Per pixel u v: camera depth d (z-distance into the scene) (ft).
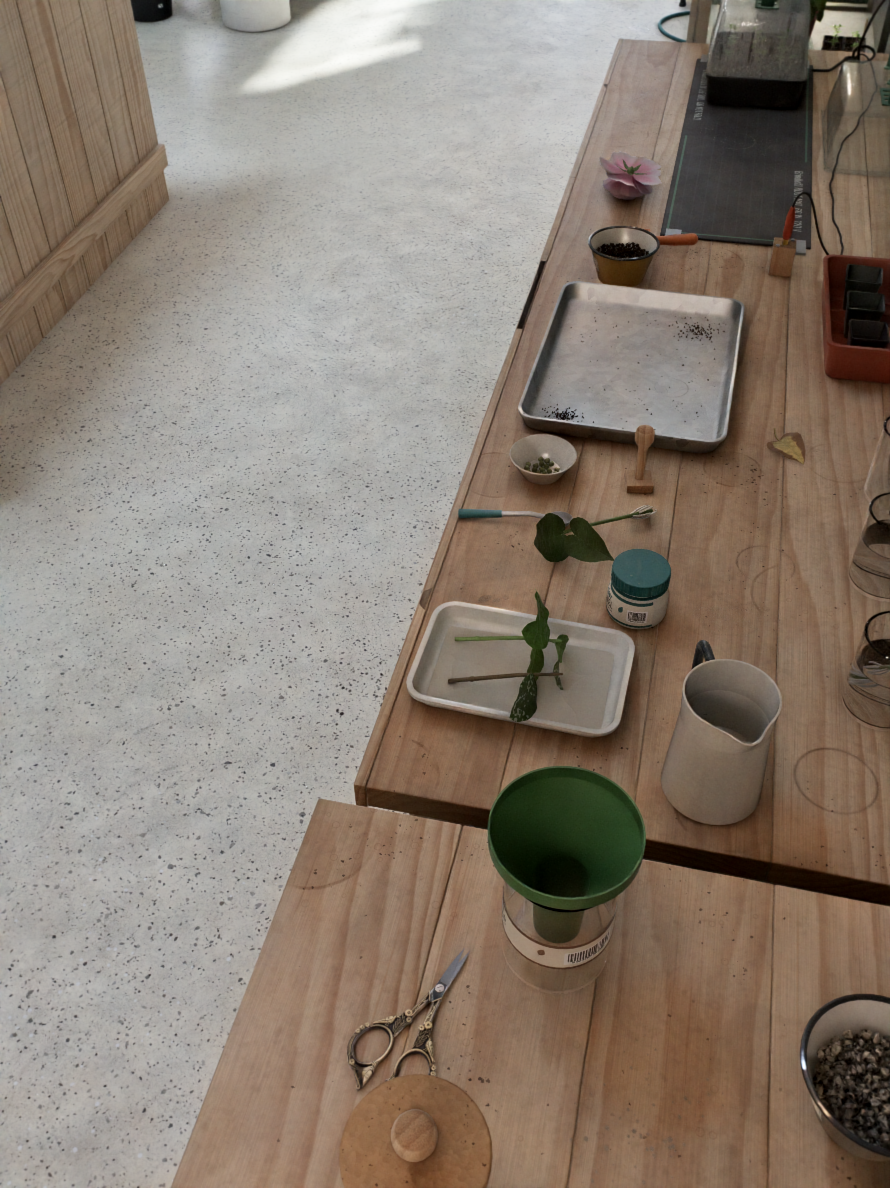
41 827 6.678
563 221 6.028
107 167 11.260
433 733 3.542
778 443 4.587
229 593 8.083
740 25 9.883
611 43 15.999
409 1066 2.596
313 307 10.934
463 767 3.446
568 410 4.777
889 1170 2.427
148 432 9.499
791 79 6.995
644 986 2.726
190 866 6.470
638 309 5.354
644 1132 2.486
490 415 4.765
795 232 5.868
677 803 3.298
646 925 2.841
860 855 3.206
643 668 3.726
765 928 2.832
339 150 13.545
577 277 5.596
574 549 3.899
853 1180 2.413
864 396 4.824
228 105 14.580
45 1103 5.534
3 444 9.403
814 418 4.716
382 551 8.383
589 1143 2.471
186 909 6.274
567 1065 2.593
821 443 4.592
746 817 3.302
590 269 5.652
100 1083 5.597
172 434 9.474
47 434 9.497
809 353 5.071
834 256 5.335
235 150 13.581
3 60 9.423
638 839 2.495
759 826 3.280
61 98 10.316
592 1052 2.613
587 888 2.622
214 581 8.176
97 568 8.293
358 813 3.095
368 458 9.201
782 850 3.221
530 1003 2.699
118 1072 5.634
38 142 10.063
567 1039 2.636
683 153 6.587
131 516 8.714
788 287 5.493
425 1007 2.696
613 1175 2.424
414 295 11.072
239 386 9.975
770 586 3.997
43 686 7.473
